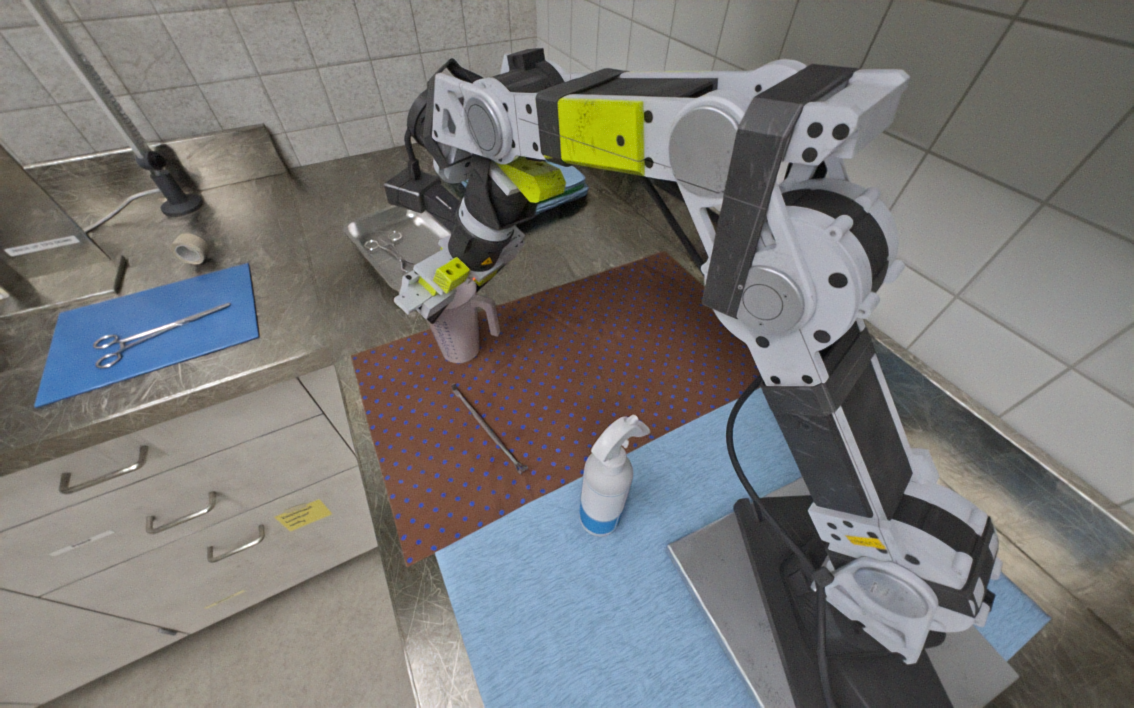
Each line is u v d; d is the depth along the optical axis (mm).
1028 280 406
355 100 964
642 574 451
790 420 278
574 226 853
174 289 720
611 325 679
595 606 432
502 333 667
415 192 438
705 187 224
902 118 449
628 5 739
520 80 315
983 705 373
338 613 1213
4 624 777
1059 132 356
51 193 823
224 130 886
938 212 450
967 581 266
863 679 376
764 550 443
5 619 770
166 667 1131
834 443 263
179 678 1117
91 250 734
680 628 421
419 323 680
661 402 588
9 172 628
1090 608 432
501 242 450
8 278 718
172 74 805
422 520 484
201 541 869
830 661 384
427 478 516
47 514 665
